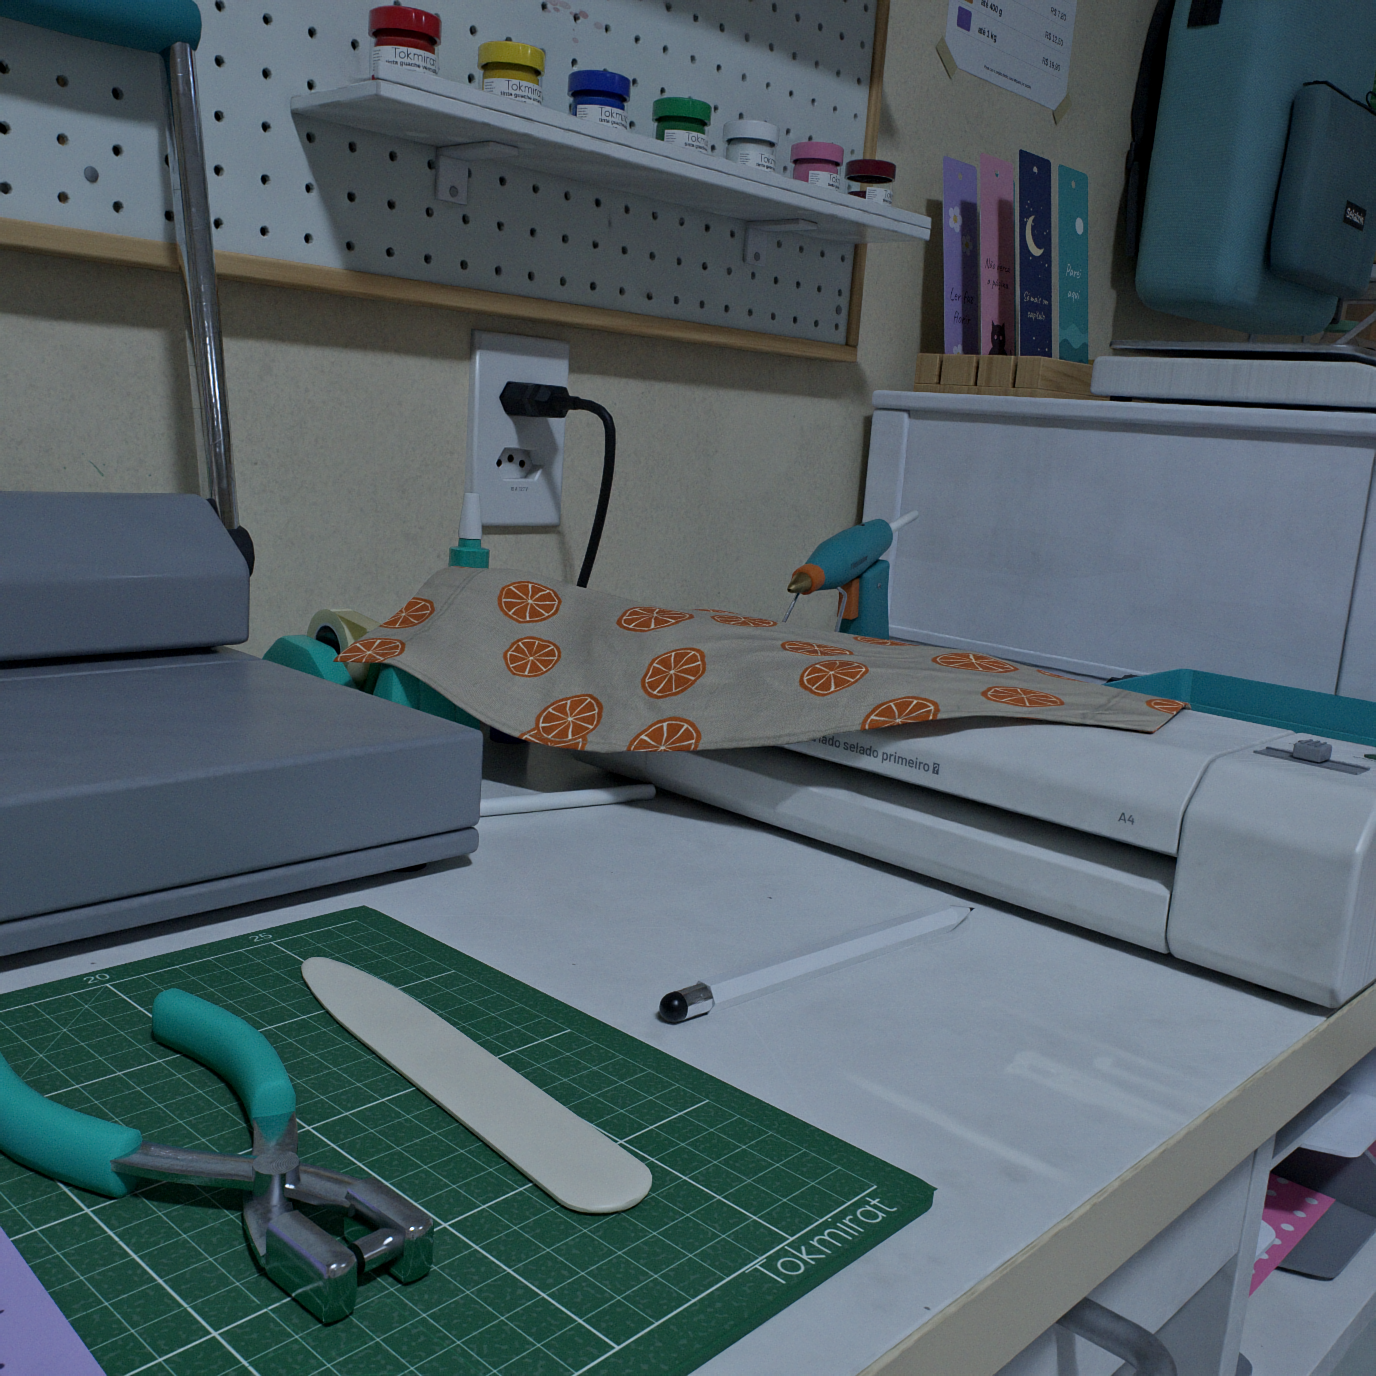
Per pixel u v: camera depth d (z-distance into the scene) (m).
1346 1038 0.431
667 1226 0.279
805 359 1.051
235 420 0.723
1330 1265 0.680
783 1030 0.381
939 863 0.502
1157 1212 0.336
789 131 0.958
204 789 0.409
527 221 0.807
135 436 0.686
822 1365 0.246
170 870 0.406
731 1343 0.249
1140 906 0.449
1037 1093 0.355
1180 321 1.499
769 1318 0.257
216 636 0.579
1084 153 1.290
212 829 0.413
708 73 0.891
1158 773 0.449
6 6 0.562
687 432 0.972
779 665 0.560
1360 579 0.855
